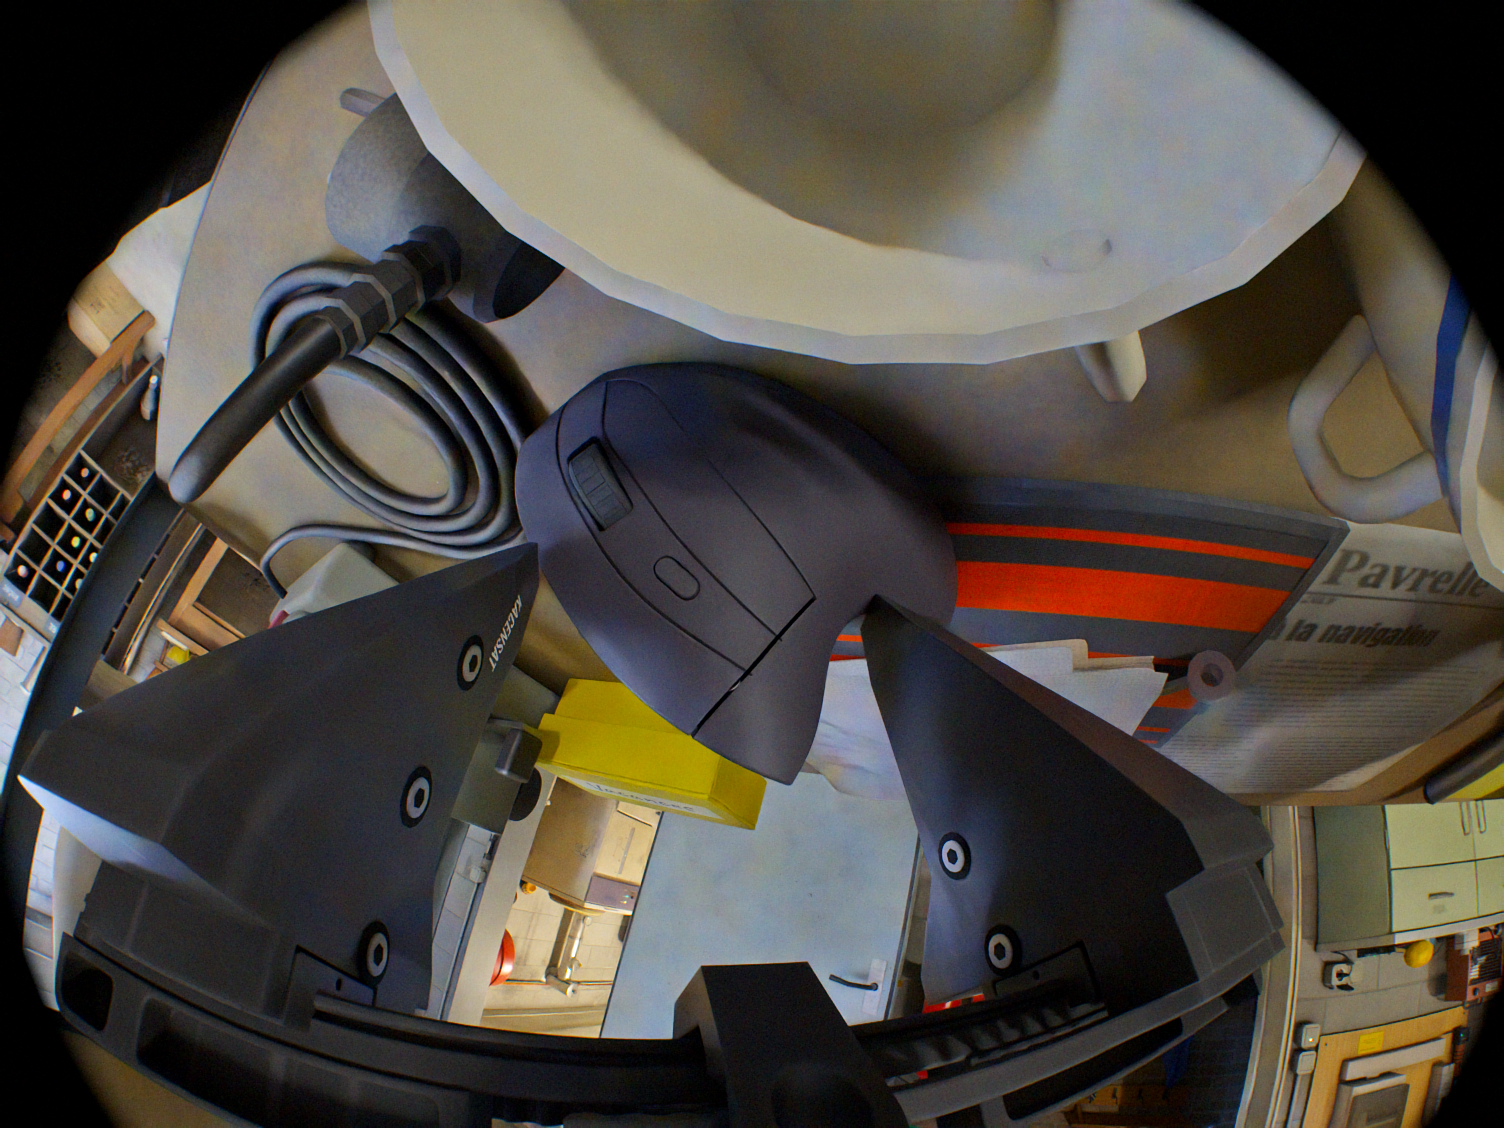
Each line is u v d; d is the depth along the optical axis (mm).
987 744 72
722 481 86
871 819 1466
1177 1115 1474
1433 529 56
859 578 100
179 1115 113
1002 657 156
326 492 176
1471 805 492
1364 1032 599
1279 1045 770
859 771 299
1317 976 799
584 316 93
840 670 189
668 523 84
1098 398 82
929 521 108
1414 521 59
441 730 60
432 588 56
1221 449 78
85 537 648
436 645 54
